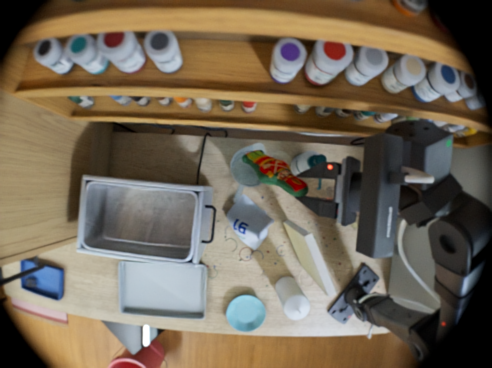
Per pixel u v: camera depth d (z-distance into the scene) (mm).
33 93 268
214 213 514
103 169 663
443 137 214
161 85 270
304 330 682
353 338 1524
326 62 219
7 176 342
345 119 399
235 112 399
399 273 644
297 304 552
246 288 686
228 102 354
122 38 219
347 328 682
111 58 226
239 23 144
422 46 141
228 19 141
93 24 144
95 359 1513
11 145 346
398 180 203
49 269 682
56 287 680
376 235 212
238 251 689
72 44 225
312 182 696
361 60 226
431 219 263
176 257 479
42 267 447
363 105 265
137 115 398
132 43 223
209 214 642
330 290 479
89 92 271
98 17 137
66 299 682
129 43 219
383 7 143
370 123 399
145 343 1182
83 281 685
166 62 251
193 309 680
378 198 212
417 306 549
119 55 222
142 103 381
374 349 1521
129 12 134
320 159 527
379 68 225
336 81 271
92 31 152
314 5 143
